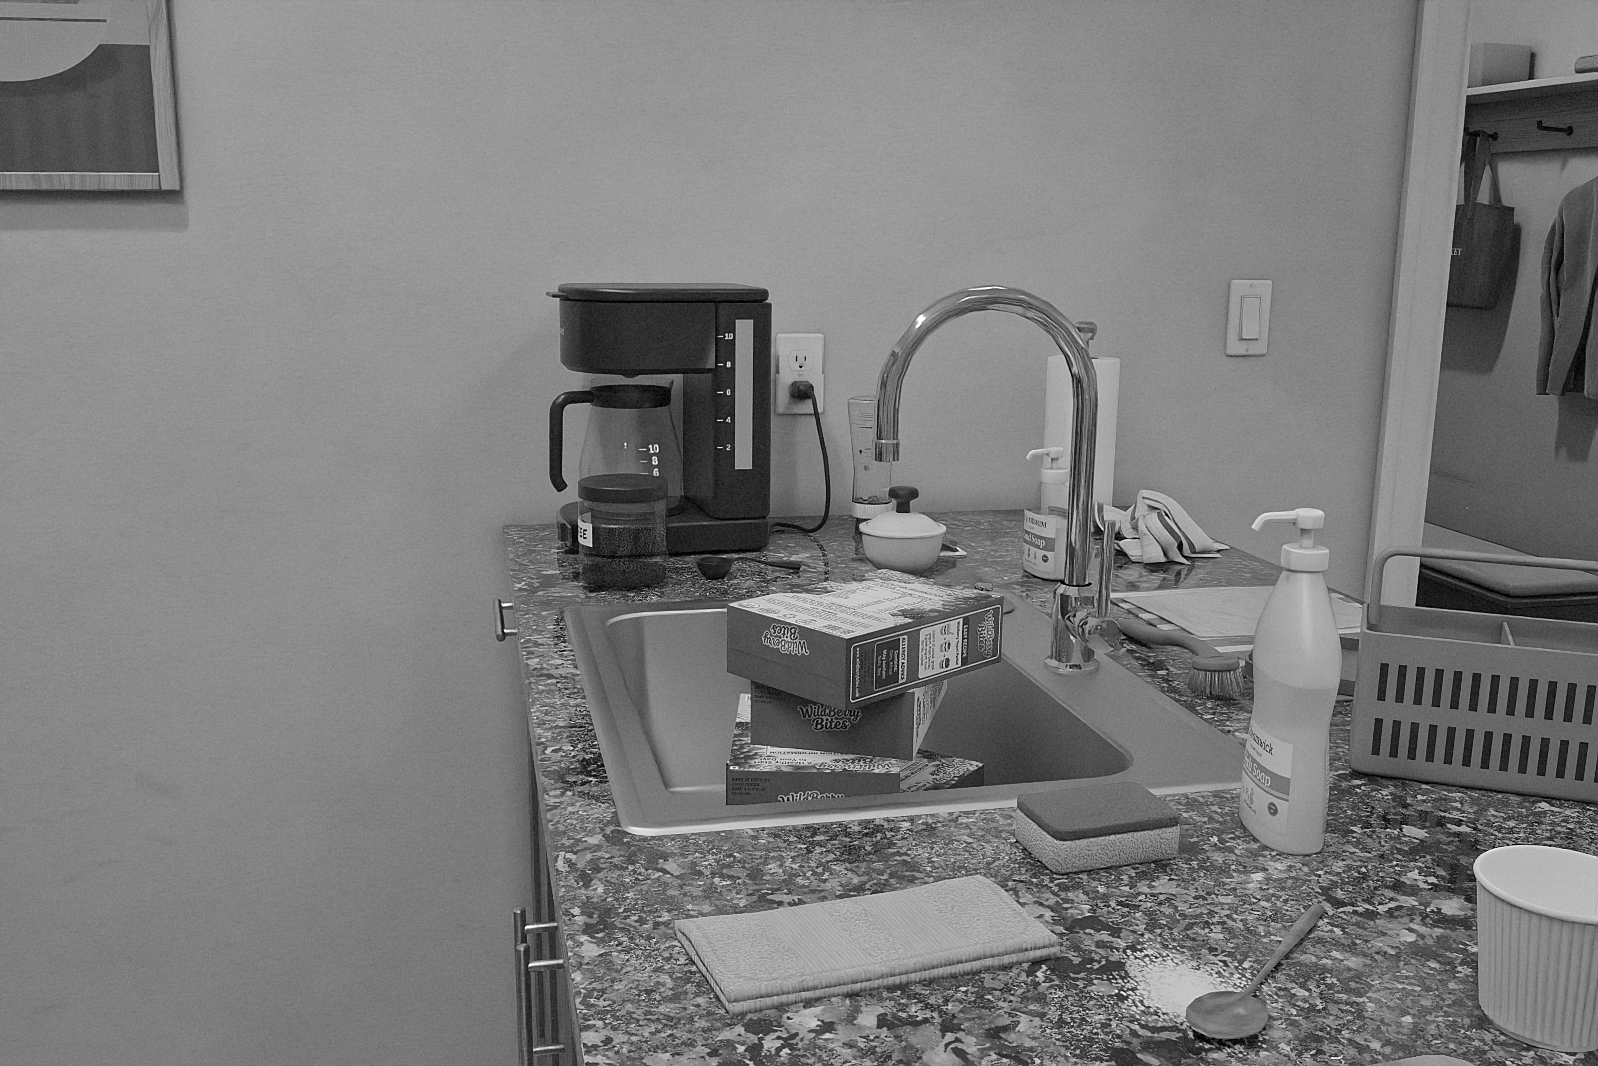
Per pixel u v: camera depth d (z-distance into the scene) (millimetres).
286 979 2081
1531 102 4019
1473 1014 775
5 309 1815
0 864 1956
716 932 830
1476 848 988
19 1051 2015
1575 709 1056
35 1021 2011
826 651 1148
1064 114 2074
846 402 2091
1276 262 2198
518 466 2004
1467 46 2182
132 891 2004
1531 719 1069
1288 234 2192
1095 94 2079
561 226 1949
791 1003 779
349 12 1835
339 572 1978
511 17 1880
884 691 1174
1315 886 928
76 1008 2021
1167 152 2121
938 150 2044
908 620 1185
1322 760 964
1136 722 1231
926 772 1341
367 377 1933
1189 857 970
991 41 2029
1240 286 2186
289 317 1895
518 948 1278
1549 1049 740
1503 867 790
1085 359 1313
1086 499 1342
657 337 1769
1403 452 2301
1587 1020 729
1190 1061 729
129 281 1842
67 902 1987
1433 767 1100
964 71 2029
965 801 1051
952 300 1275
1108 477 2032
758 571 1766
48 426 1856
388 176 1887
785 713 1222
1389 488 2304
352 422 1941
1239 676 1305
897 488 1723
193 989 2053
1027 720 1361
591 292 1759
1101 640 1310
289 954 2074
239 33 1811
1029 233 2100
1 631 1894
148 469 1894
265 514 1940
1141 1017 770
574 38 1903
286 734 2008
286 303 1891
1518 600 3622
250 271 1872
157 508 1907
